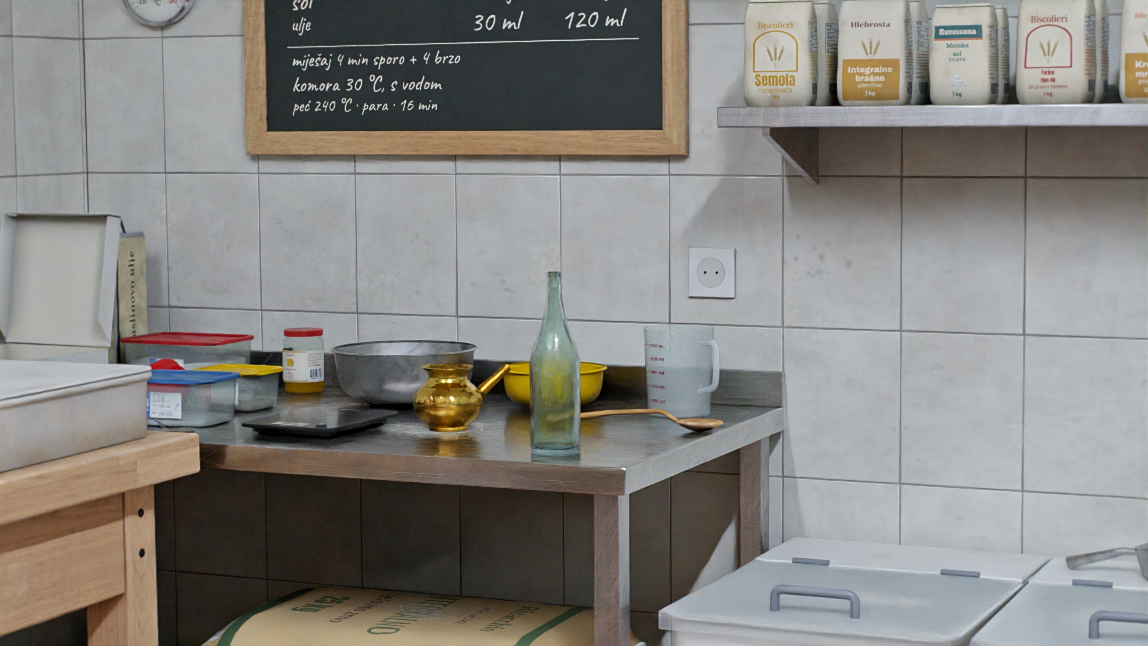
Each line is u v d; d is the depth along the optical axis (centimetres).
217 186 421.7
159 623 435.8
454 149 398.3
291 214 415.8
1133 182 354.2
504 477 324.0
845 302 374.8
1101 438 359.9
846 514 378.1
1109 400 358.8
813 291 376.9
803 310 377.9
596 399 391.1
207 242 423.6
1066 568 351.5
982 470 368.1
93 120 431.4
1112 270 356.8
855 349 374.9
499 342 401.1
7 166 411.0
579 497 397.5
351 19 405.4
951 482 370.3
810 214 375.9
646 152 383.8
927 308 369.3
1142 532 358.6
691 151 383.3
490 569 405.9
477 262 401.4
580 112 389.2
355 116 406.8
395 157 406.1
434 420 350.3
